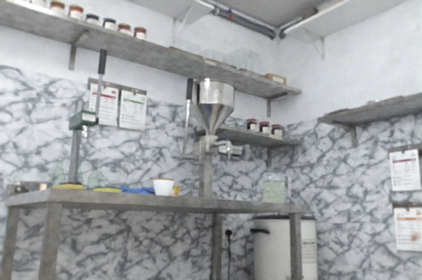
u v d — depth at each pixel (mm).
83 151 1977
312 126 2625
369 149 2267
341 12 2350
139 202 1348
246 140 2539
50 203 1202
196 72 2365
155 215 2160
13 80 1833
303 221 2165
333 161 2451
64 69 1988
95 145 2020
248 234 2537
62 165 1904
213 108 2013
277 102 2913
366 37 2395
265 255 2165
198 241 2300
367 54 2372
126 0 2266
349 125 2319
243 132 2321
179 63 2236
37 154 1843
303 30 2568
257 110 2773
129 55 2142
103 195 1276
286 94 2692
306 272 2117
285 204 1776
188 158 1968
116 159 2076
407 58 2167
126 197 1322
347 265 2269
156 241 2138
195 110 2049
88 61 2073
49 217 1194
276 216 2183
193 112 2072
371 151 2255
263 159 2728
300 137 2694
